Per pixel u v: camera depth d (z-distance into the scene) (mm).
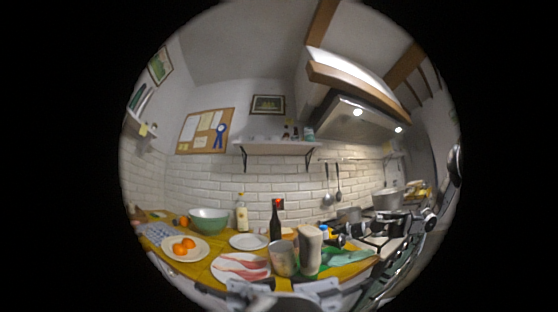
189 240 224
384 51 435
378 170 1017
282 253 224
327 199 764
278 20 363
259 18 307
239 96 944
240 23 309
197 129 748
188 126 736
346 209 717
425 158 996
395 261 158
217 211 614
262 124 899
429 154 879
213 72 794
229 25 286
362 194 891
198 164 690
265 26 417
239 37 475
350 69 578
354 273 156
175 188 572
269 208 723
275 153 811
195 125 756
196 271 102
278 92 1040
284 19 356
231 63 767
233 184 718
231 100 915
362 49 558
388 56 470
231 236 474
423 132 995
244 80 1025
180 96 645
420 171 1129
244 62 805
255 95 961
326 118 669
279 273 207
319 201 802
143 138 237
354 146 1020
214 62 665
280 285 157
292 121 957
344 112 590
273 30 477
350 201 851
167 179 560
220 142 771
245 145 634
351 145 1014
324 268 223
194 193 621
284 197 766
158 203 389
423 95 633
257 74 1011
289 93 1063
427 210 111
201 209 540
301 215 748
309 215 758
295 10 246
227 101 904
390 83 752
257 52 714
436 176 544
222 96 912
